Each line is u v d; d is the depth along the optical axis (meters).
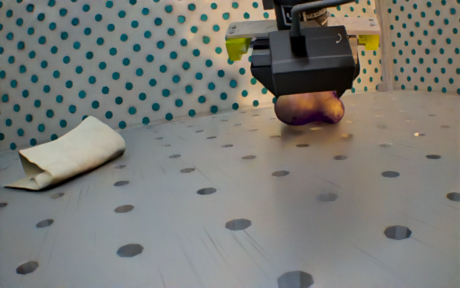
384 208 0.139
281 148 0.273
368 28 0.289
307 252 0.115
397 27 0.608
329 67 0.230
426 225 0.115
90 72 0.451
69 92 0.444
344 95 0.632
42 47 0.415
